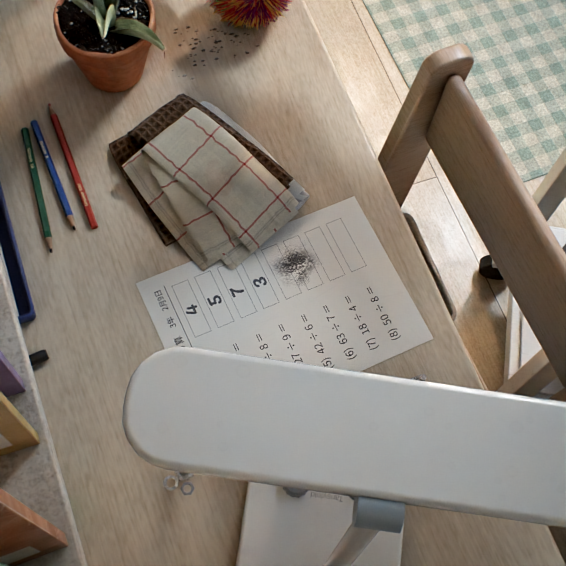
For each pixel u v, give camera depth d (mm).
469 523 862
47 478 583
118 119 1009
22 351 614
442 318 941
